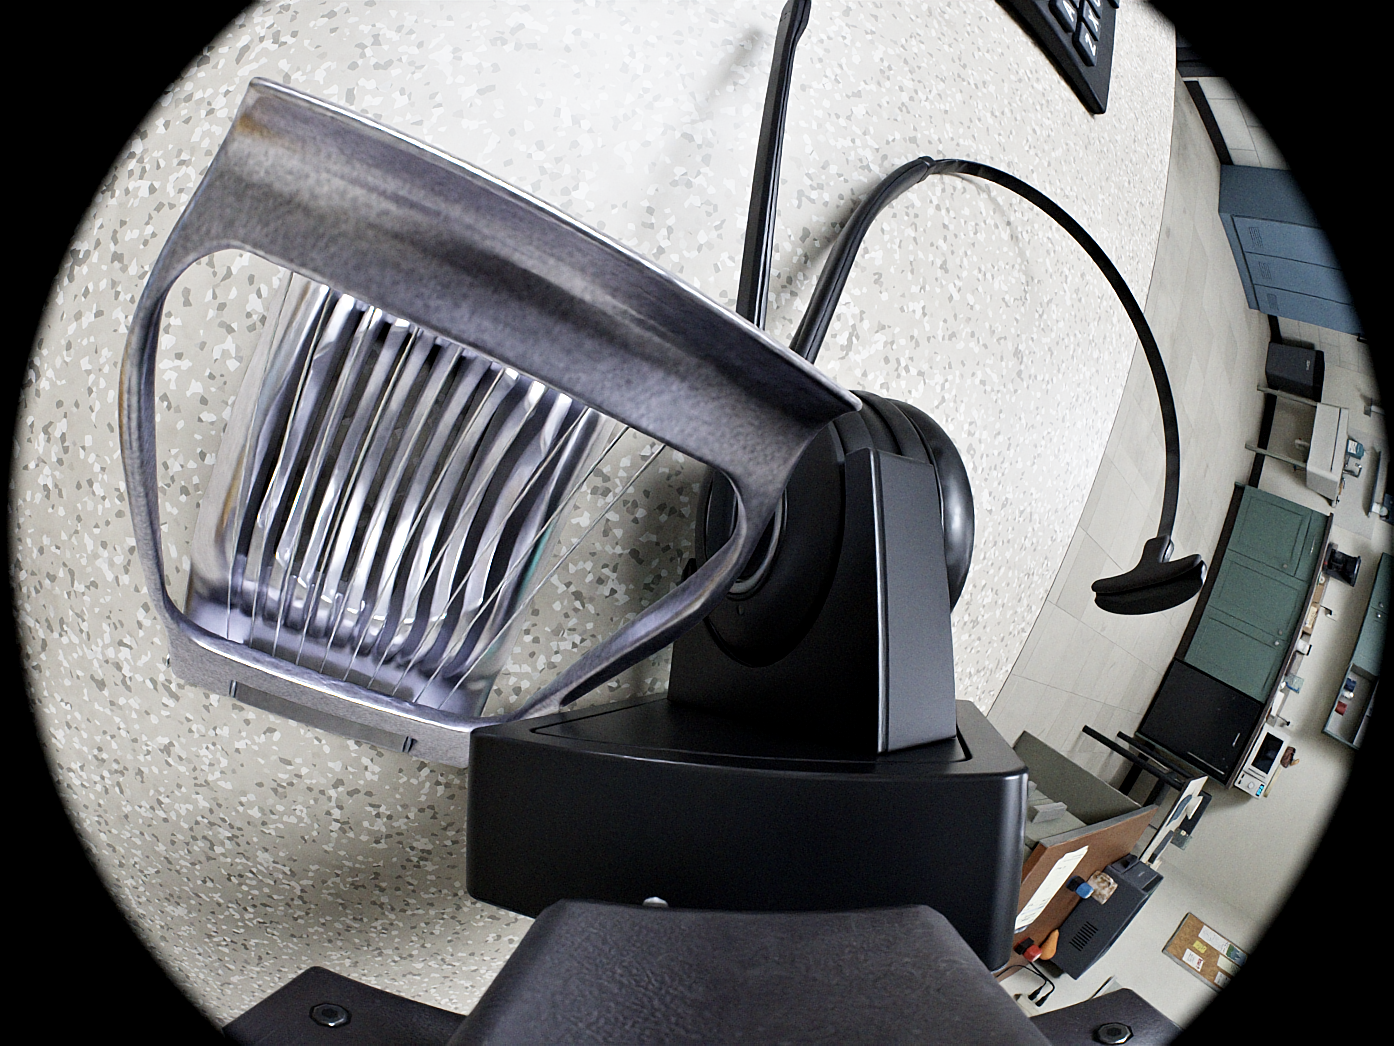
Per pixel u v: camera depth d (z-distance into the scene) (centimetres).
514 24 10.3
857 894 6.6
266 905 13.7
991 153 17.6
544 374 6.3
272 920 13.9
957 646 24.1
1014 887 6.1
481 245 5.3
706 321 5.9
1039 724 237.2
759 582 10.7
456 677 13.5
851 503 9.1
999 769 6.6
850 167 15.4
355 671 12.9
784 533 10.2
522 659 15.6
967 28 15.5
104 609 9.7
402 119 10.2
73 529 8.8
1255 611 281.4
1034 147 18.4
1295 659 258.8
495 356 6.0
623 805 7.8
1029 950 122.9
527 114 11.4
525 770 8.4
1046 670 222.4
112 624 9.9
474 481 12.3
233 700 12.1
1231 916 225.9
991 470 21.8
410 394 12.5
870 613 8.5
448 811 15.9
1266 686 258.7
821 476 9.7
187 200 8.3
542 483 12.1
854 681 8.6
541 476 12.4
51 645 8.9
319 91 9.0
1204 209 208.5
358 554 11.8
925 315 18.2
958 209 17.6
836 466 9.6
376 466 11.6
